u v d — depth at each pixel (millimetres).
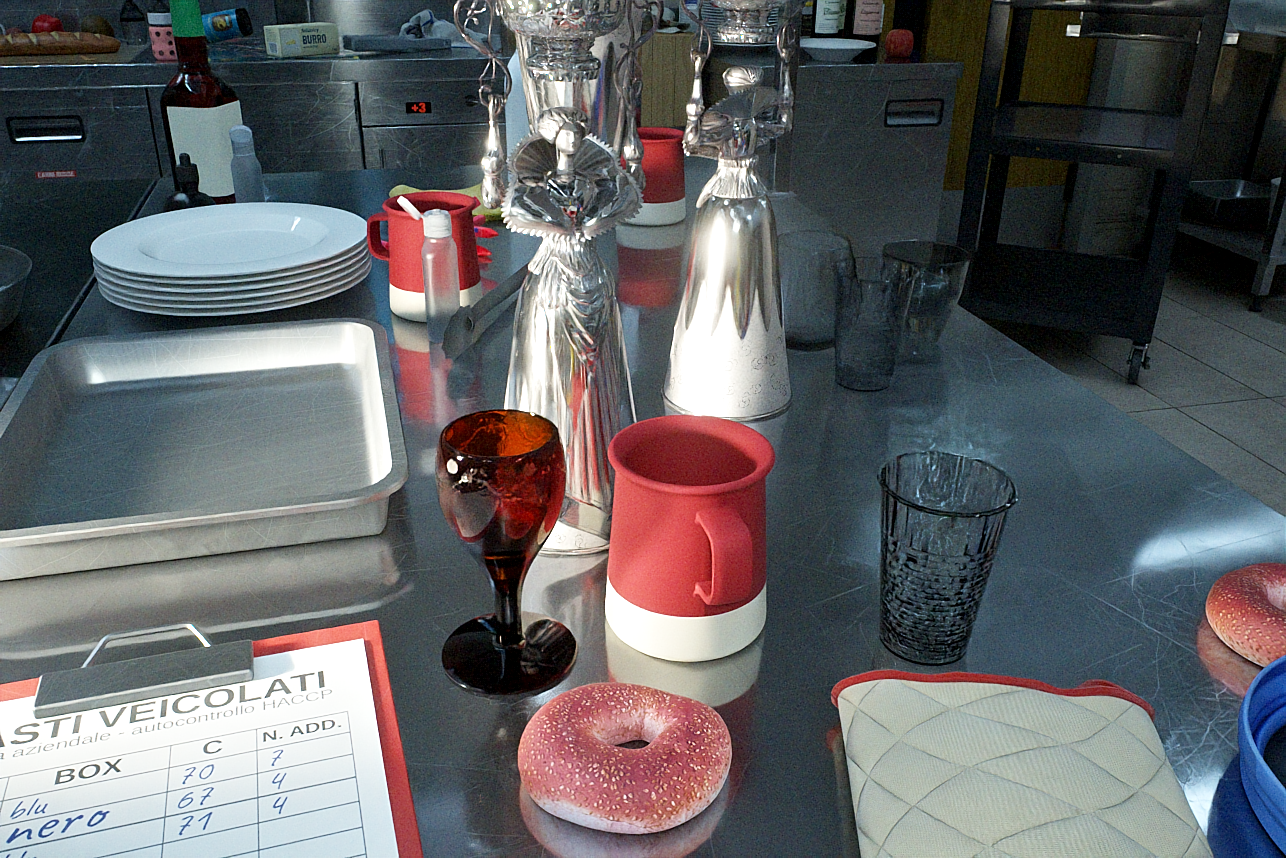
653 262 1214
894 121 2889
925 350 983
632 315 1056
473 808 479
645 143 1307
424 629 596
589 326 626
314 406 855
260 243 1109
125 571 644
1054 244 4386
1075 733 486
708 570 549
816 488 747
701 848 460
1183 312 3753
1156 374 3246
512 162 606
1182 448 2800
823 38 2948
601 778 460
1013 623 608
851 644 589
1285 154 4368
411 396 877
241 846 452
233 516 628
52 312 1043
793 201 1474
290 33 2719
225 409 848
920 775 462
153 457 774
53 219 1343
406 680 557
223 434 808
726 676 563
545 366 634
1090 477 766
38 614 604
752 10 744
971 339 1009
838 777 499
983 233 3783
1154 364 3318
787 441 812
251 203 1193
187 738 510
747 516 549
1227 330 3596
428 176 1580
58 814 467
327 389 885
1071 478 765
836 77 2770
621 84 732
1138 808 447
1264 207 4038
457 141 2890
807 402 876
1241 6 3832
